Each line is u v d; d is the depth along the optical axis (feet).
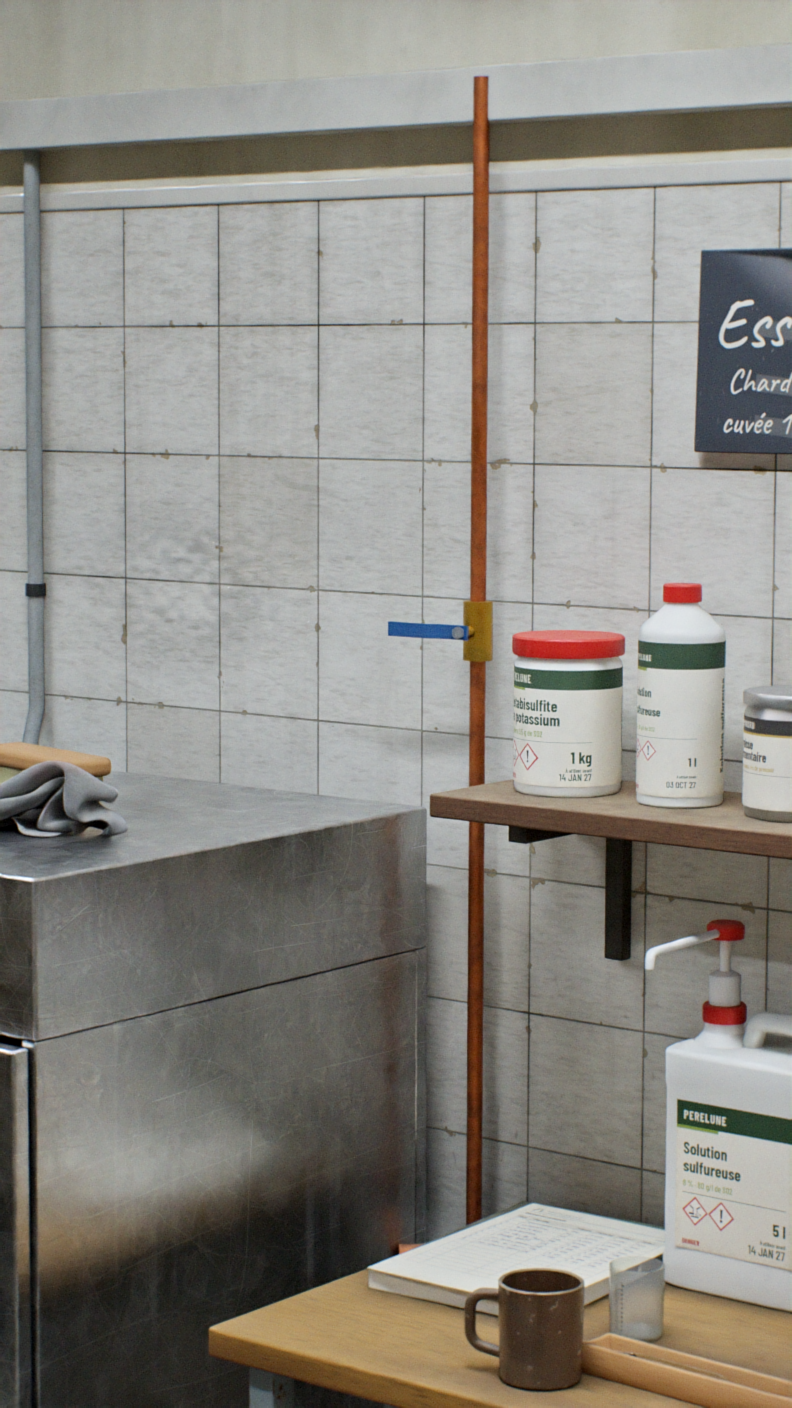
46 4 12.061
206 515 11.747
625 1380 9.006
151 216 11.791
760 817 9.674
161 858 9.853
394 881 10.852
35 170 12.093
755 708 9.674
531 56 10.629
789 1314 9.692
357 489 11.268
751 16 10.065
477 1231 10.348
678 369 10.347
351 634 11.346
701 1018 10.517
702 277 10.222
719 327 10.190
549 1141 10.974
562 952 10.864
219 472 11.686
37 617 12.291
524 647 10.183
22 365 12.299
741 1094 9.741
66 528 12.224
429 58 10.906
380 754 11.309
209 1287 10.200
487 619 10.769
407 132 10.996
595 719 10.151
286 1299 9.829
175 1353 10.085
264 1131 10.372
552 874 10.862
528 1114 11.023
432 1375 9.091
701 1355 9.285
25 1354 9.536
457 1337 9.449
